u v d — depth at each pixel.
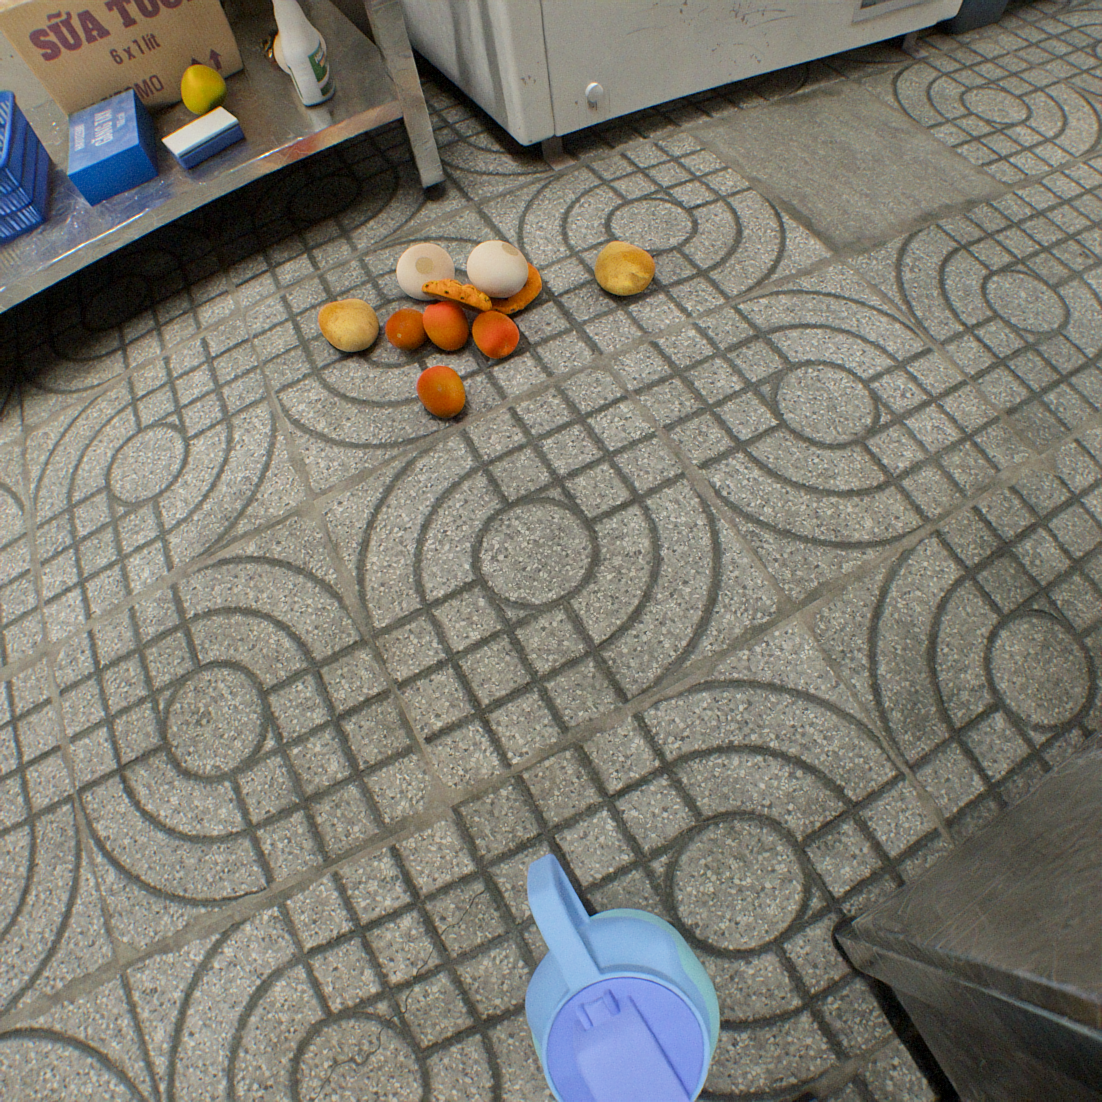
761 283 0.873
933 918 0.364
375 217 1.006
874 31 1.025
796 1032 0.515
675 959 0.381
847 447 0.754
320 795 0.643
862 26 1.006
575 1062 0.322
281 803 0.642
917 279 0.860
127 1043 0.548
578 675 0.673
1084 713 0.601
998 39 1.139
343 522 0.771
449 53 0.995
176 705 0.694
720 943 0.556
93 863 0.625
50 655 0.734
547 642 0.690
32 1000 0.569
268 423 0.845
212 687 0.700
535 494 0.763
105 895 0.611
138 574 0.769
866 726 0.624
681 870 0.587
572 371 0.832
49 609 0.761
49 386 0.933
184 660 0.716
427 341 0.876
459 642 0.698
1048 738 0.596
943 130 1.012
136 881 0.615
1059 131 0.997
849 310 0.842
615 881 0.588
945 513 0.709
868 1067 0.495
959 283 0.853
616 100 0.947
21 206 0.774
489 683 0.677
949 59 1.114
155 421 0.871
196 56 0.880
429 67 1.220
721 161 0.998
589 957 0.346
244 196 1.082
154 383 0.903
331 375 0.868
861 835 0.582
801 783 0.608
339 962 0.573
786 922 0.557
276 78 0.910
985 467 0.728
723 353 0.825
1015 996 0.257
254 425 0.846
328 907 0.596
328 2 1.025
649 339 0.844
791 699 0.643
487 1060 0.528
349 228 1.001
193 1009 0.559
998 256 0.872
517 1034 0.537
